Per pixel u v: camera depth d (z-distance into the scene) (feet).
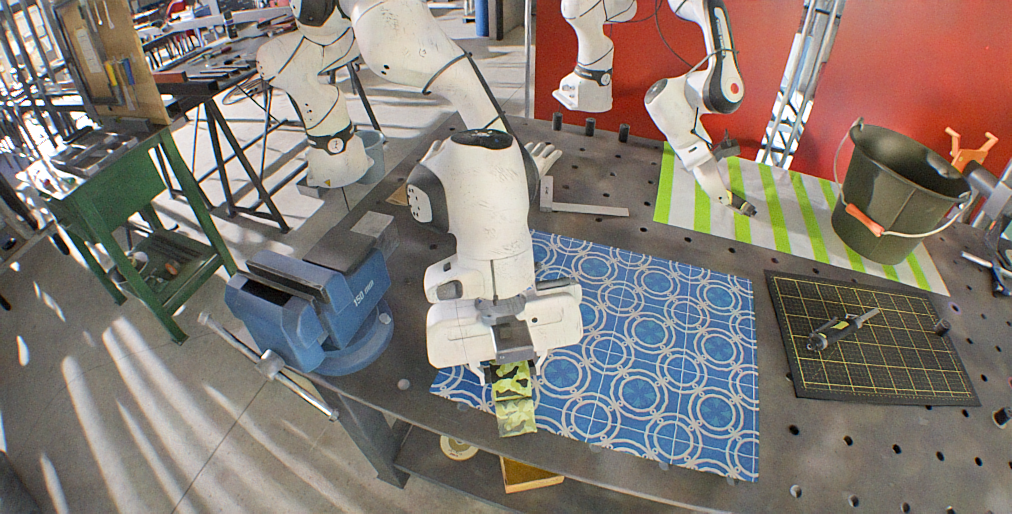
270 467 4.202
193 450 4.234
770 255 2.737
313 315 1.639
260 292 1.645
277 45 2.492
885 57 4.628
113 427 4.283
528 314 1.697
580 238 2.866
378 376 2.078
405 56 1.643
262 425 4.585
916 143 2.600
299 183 8.188
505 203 1.432
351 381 2.050
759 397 1.944
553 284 1.716
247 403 4.790
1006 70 3.747
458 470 3.699
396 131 10.233
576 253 2.752
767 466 1.673
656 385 2.029
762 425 1.829
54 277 6.391
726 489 1.616
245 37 7.809
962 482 1.416
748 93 5.871
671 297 2.463
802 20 7.203
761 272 2.613
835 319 2.238
